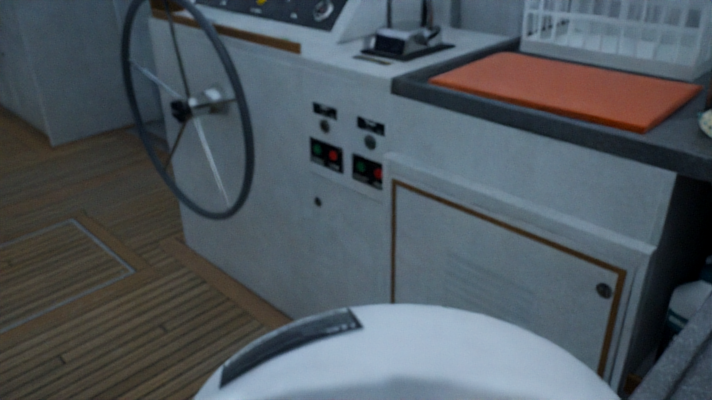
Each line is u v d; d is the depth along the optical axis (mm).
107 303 2100
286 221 1819
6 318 2039
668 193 882
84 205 2759
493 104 1047
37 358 1861
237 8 1905
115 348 1893
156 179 2987
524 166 1045
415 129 1200
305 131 1597
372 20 1665
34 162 3213
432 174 1171
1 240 2499
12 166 3173
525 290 1099
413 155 1229
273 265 1970
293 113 1609
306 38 1668
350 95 1423
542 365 81
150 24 2016
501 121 1047
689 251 1091
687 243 1059
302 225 1763
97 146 3392
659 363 479
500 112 1042
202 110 1783
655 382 461
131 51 3493
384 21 1700
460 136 1124
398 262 1335
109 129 3618
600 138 928
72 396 1717
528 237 1053
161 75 2083
